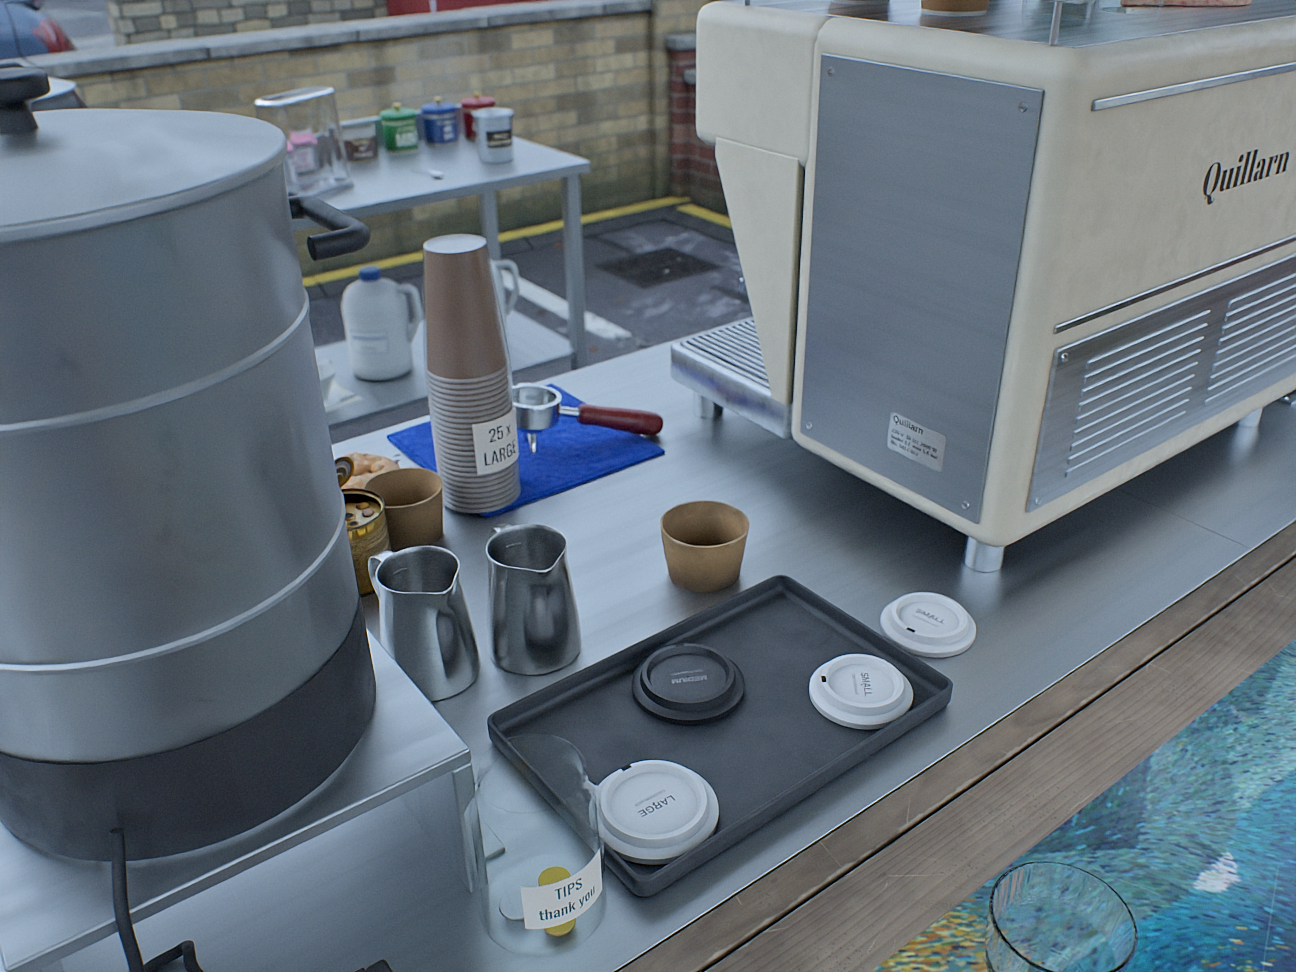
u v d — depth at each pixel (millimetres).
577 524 1176
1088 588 1057
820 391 1142
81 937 575
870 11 1024
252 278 532
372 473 1223
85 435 491
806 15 1016
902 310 1013
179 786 596
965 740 878
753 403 1263
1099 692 926
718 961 711
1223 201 1009
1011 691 928
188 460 525
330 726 661
